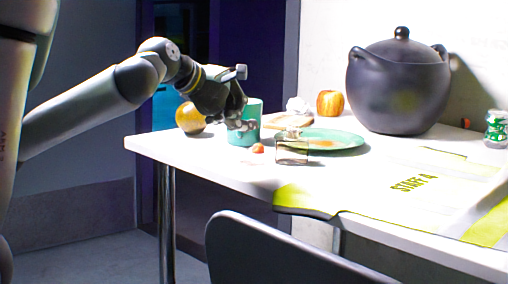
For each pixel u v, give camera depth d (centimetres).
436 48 183.3
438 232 110.5
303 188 131.2
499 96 177.6
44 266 267.7
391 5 199.1
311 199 124.0
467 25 181.8
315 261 83.4
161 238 168.5
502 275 97.0
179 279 263.8
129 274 265.8
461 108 186.7
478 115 183.1
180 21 878.1
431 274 200.4
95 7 278.6
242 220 93.2
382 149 161.6
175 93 629.5
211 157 150.8
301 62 227.7
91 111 115.6
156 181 380.4
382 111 168.7
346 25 212.2
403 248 109.8
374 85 167.6
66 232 288.7
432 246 105.8
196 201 351.3
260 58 434.0
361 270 78.4
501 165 150.9
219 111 130.3
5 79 67.9
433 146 165.7
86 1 275.5
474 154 159.5
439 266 198.0
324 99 192.3
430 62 168.6
